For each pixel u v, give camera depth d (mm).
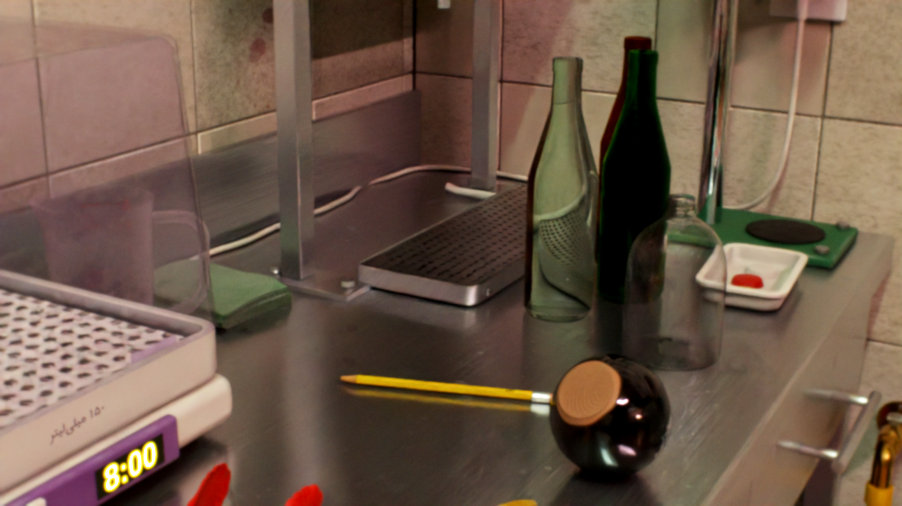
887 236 1321
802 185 1368
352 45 1443
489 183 1461
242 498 768
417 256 1168
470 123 1557
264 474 798
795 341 1029
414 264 1153
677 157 1433
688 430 867
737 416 889
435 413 889
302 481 790
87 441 729
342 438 849
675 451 836
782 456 1001
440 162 1595
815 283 1171
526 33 1485
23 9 1003
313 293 1124
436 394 921
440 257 1166
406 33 1547
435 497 773
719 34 1253
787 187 1377
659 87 1419
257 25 1279
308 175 1126
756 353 1003
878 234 1328
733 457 828
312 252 1152
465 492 779
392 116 1520
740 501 888
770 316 1085
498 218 1302
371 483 789
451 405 903
